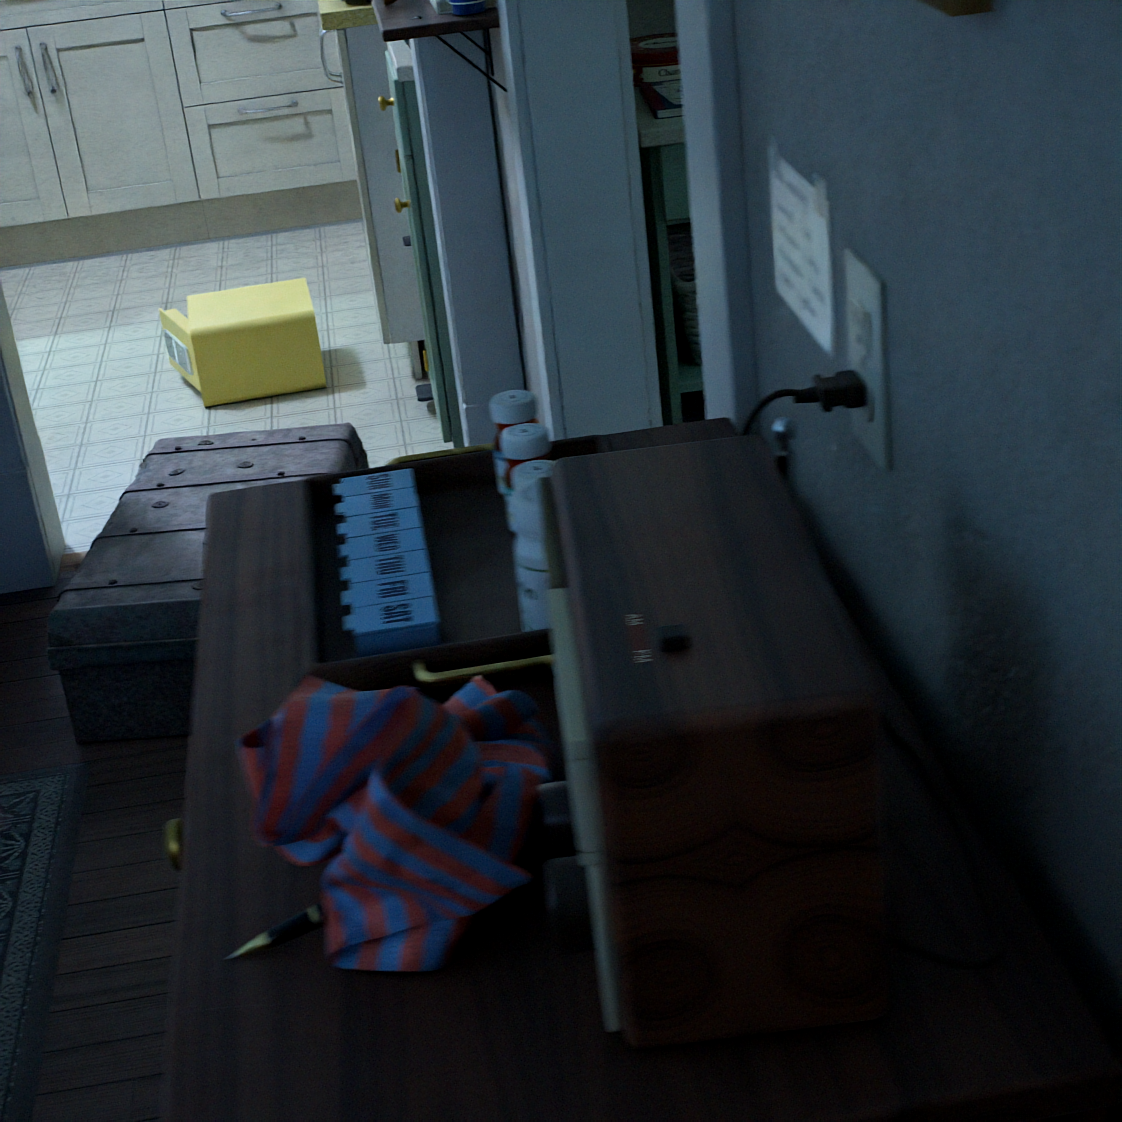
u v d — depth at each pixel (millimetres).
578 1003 846
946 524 1004
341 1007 860
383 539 1225
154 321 5311
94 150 5762
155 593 3117
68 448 4490
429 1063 820
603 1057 812
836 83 1089
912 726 1025
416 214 3819
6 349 3671
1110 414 753
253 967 893
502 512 1316
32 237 5903
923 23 914
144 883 2834
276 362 4619
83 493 4229
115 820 3000
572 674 791
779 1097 780
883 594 1162
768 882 770
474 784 868
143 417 4627
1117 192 713
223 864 973
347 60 4324
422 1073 815
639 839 756
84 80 5673
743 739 740
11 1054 2499
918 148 952
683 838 758
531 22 2813
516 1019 840
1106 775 821
